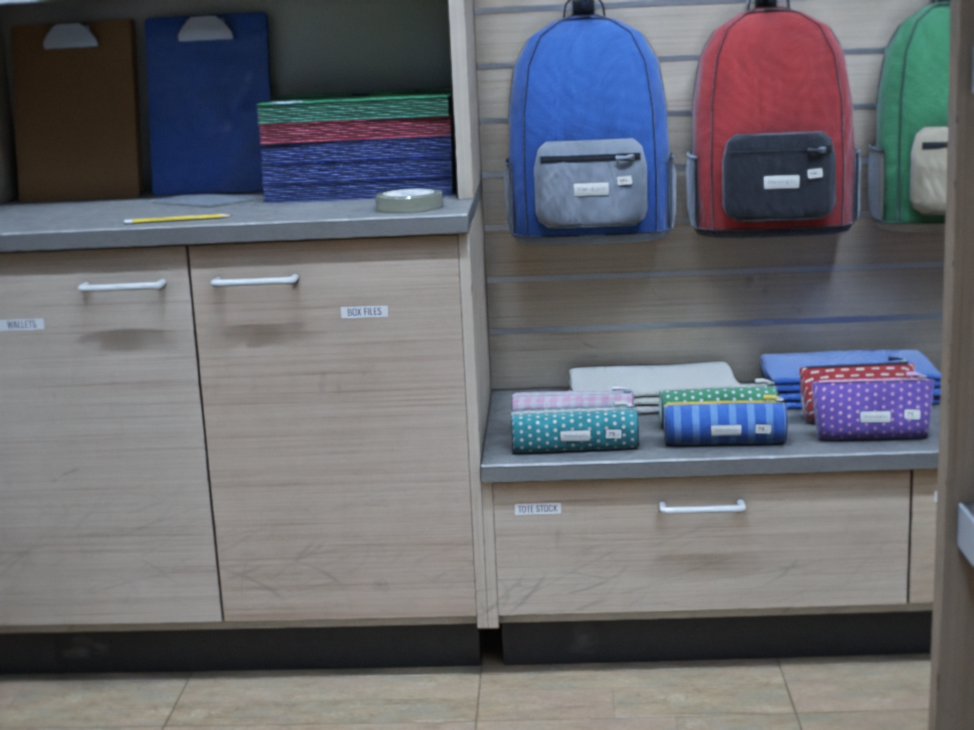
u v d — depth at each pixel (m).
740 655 2.512
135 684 2.523
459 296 2.318
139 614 2.475
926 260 2.733
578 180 2.541
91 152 2.681
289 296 2.330
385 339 2.340
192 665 2.560
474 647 2.529
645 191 2.555
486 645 2.618
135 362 2.367
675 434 2.400
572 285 2.773
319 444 2.388
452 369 2.348
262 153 2.686
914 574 2.400
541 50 2.563
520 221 2.620
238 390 2.371
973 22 0.895
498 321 2.796
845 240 2.731
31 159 2.687
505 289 2.781
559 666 2.521
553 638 2.519
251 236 2.294
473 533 2.414
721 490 2.378
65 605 2.477
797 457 2.344
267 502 2.416
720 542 2.400
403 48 2.694
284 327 2.343
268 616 2.466
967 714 1.008
